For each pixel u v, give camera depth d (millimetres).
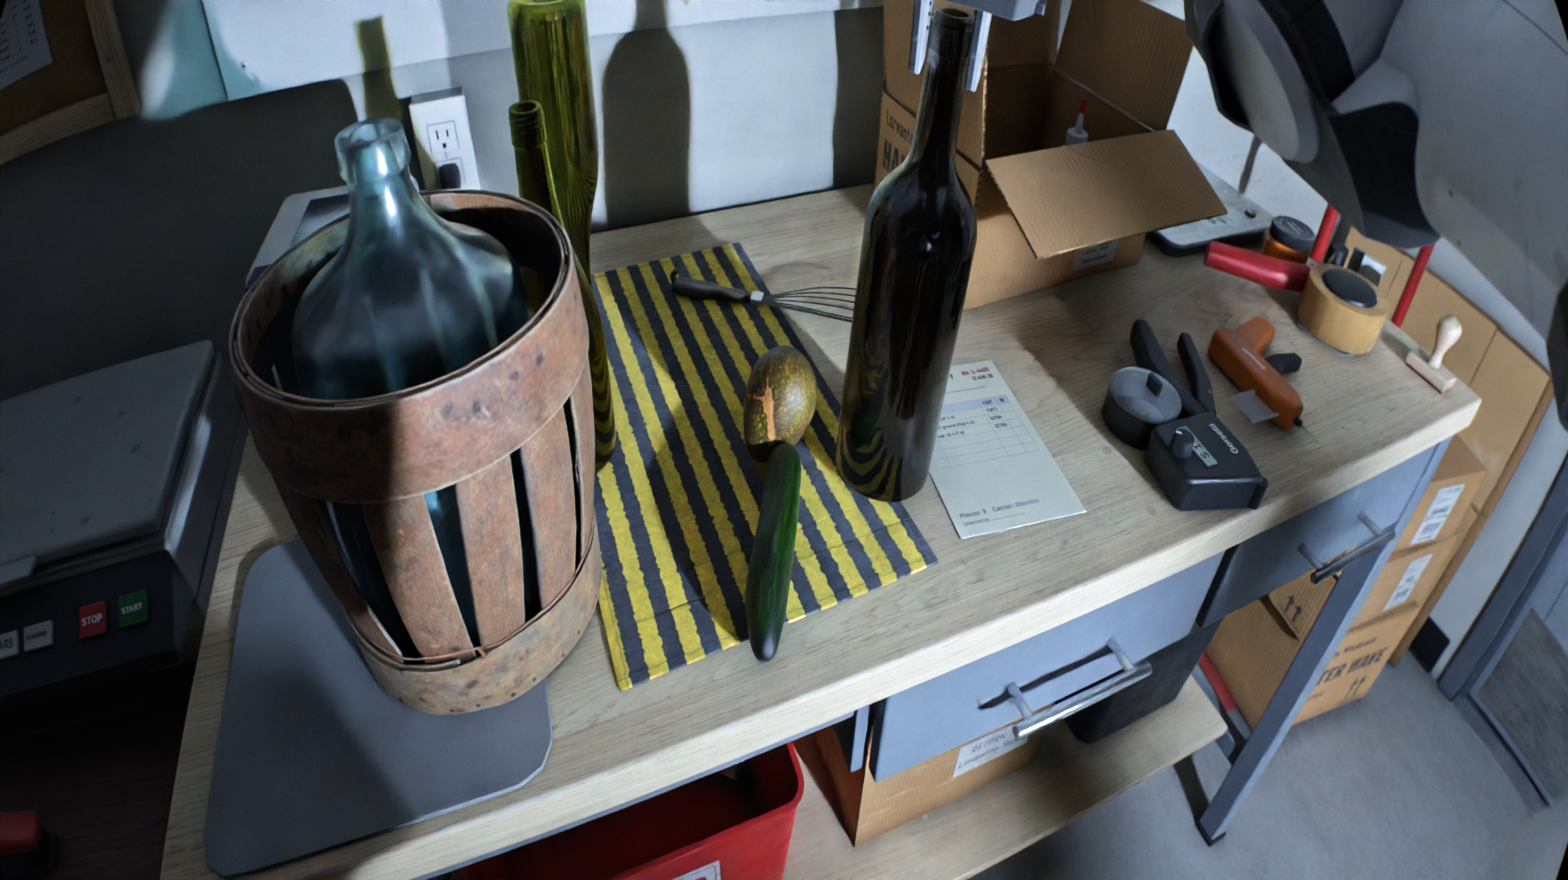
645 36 982
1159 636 800
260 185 884
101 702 664
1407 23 228
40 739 673
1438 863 1373
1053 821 1234
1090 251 1003
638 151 1055
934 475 755
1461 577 1588
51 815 621
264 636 599
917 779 1164
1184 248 1059
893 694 644
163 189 837
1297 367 878
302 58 822
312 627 608
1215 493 716
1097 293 999
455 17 869
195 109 813
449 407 422
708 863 996
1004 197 833
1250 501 724
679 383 842
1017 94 1133
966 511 722
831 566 671
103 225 823
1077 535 706
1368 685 1621
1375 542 841
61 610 635
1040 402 839
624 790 556
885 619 637
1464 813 1440
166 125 806
